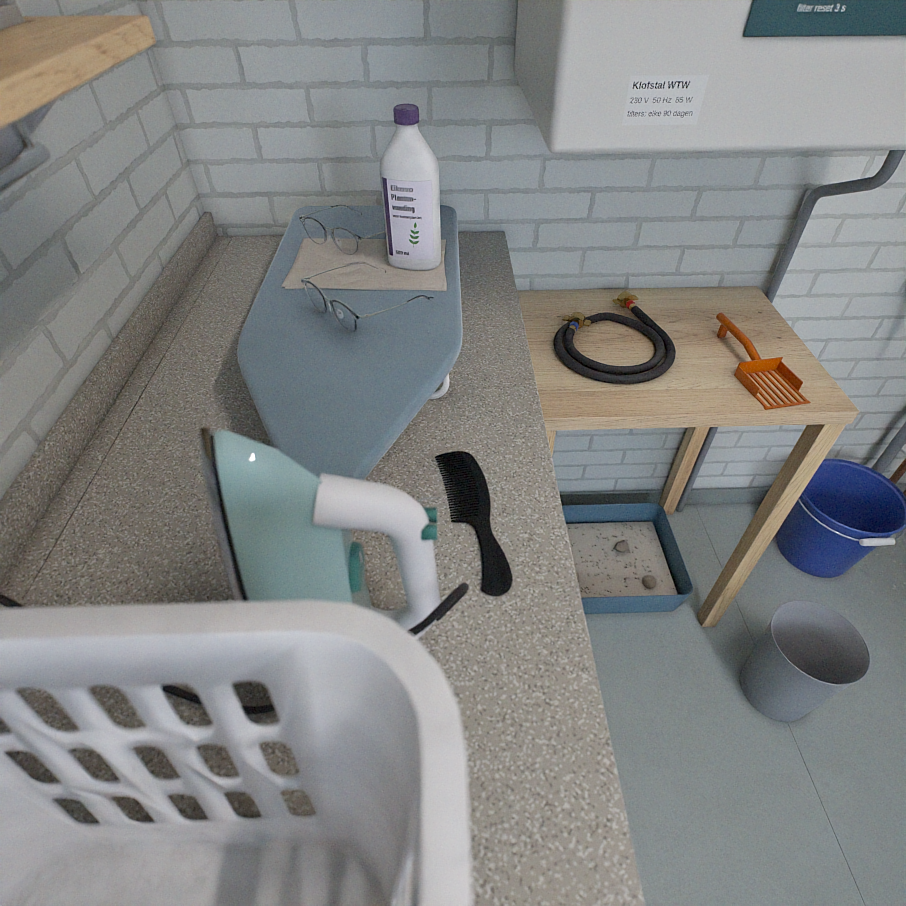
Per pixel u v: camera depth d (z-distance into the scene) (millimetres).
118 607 285
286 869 418
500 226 1205
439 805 223
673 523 1811
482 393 818
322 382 680
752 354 1075
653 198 1174
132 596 585
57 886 412
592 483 1795
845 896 1140
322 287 834
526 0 836
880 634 1540
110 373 798
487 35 971
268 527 380
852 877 1162
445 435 756
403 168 762
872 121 683
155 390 825
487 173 1129
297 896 407
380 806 348
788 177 1152
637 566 1644
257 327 763
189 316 969
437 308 798
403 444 744
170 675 294
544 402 1022
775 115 675
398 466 715
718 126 682
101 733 327
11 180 406
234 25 951
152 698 306
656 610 1574
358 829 398
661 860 1183
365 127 1065
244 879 414
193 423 774
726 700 1416
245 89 1016
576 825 441
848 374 1516
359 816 384
